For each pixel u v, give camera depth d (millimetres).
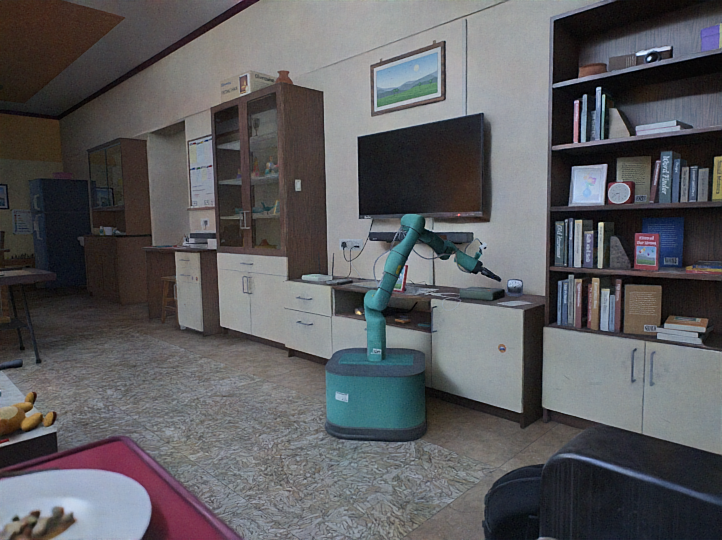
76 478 529
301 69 3796
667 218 2061
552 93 2157
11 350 3861
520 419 2245
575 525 806
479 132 2647
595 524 783
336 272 3709
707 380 1812
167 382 3002
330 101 3609
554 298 2283
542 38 2464
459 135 2738
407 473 1868
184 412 2517
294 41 3830
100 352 3747
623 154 2234
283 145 3420
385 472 1878
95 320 5024
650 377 1909
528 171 2570
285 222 3466
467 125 2696
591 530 788
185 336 4227
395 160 3083
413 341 2638
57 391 2877
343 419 2162
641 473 736
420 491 1742
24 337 4309
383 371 2172
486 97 2709
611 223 2153
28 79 6366
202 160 5026
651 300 2004
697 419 1844
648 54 1946
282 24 3920
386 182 3151
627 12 2060
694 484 697
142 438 2220
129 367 3335
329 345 3141
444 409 2490
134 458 610
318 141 3640
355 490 1757
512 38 2576
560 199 2274
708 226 2028
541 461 1940
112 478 525
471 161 2696
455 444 2100
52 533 455
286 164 3445
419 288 2917
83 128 7656
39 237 7259
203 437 2218
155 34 4977
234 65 4463
